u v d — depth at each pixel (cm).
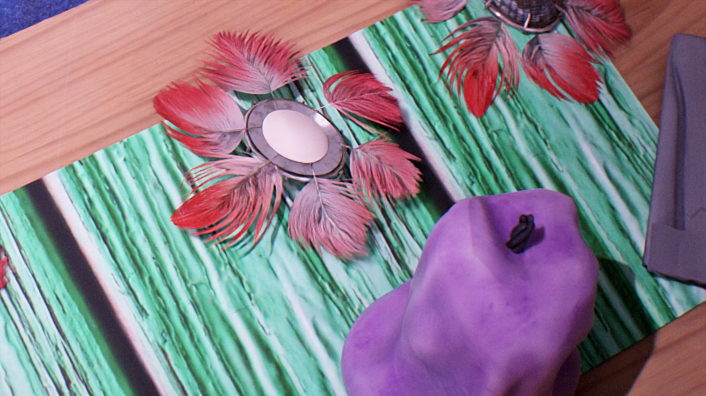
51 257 78.7
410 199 81.1
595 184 81.9
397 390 72.7
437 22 85.9
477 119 83.3
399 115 83.2
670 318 78.7
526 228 66.5
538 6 85.2
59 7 197.1
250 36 82.7
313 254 79.4
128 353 76.6
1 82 83.0
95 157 81.3
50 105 82.6
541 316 66.4
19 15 196.3
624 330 78.3
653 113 84.1
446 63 84.6
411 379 72.1
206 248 79.3
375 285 78.8
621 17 86.5
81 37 84.5
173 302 77.9
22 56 83.8
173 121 80.4
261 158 79.8
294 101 81.3
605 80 84.8
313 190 81.0
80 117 82.4
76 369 76.2
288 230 80.0
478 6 86.5
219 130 80.3
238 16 85.5
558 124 83.4
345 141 82.4
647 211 81.4
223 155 79.6
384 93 81.7
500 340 66.6
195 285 78.4
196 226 77.8
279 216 80.3
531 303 66.5
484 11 86.2
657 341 78.2
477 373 67.8
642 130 83.5
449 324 67.7
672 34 86.4
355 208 78.7
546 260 67.4
